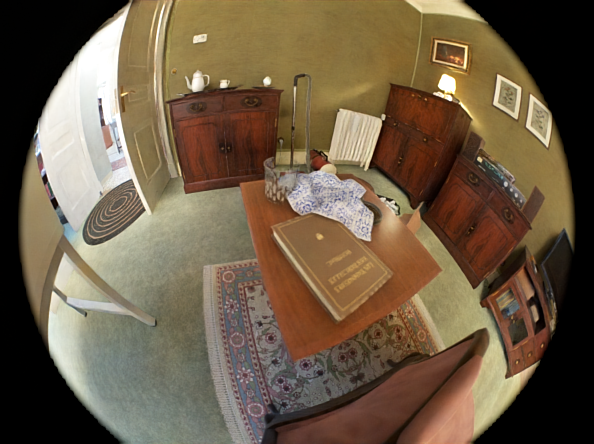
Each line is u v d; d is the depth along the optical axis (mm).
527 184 437
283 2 578
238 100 992
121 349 396
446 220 1220
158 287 738
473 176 864
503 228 631
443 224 1258
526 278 372
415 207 1598
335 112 1637
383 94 1542
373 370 570
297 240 298
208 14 494
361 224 378
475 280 887
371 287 243
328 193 417
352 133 1702
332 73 1288
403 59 1158
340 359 620
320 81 1338
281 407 436
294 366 588
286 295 249
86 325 336
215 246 1014
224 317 710
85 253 671
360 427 133
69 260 160
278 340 671
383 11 620
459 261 1079
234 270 908
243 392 466
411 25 702
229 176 1421
